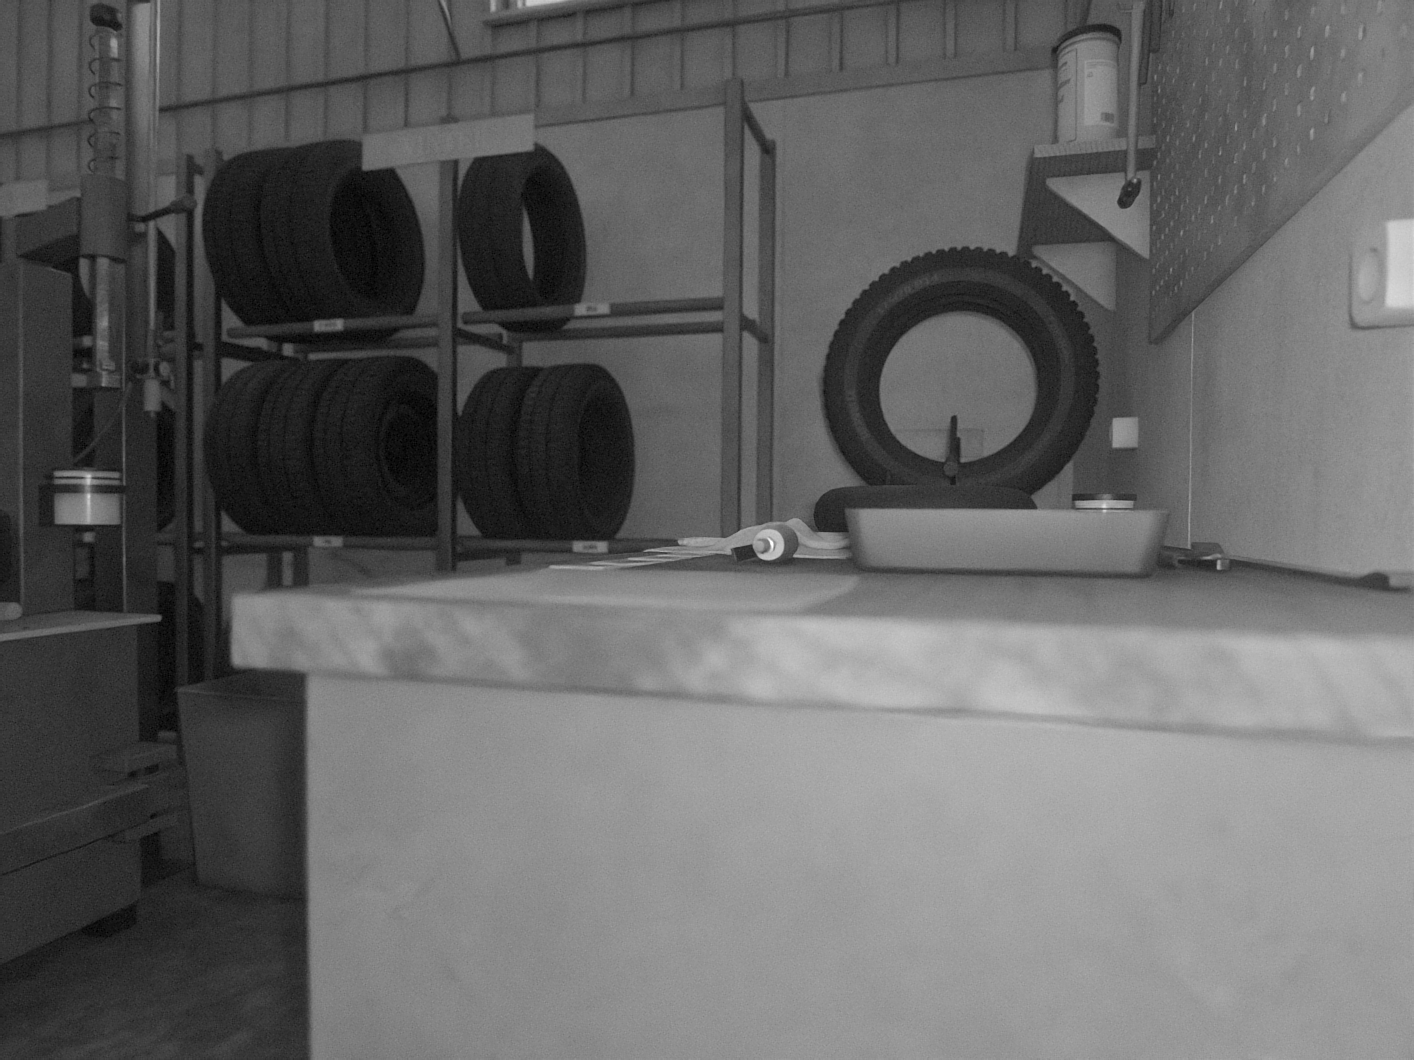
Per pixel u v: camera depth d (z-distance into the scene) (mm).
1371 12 710
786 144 3330
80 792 1915
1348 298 802
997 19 3136
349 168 3222
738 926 422
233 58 4023
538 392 2929
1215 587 592
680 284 3452
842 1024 409
